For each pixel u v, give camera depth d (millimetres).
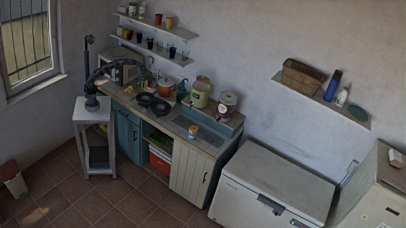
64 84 2649
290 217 2040
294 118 2321
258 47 2219
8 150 2160
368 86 1815
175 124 2498
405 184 1463
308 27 1903
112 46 3097
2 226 1829
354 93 1909
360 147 2055
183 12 2463
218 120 2403
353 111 1853
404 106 1680
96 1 2515
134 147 2894
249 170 2250
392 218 1449
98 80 2842
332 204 2304
